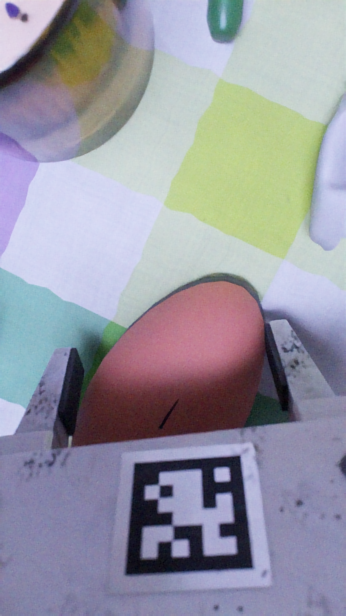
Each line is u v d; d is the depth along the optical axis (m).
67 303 0.193
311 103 0.174
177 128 0.180
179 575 0.091
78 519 0.104
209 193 0.182
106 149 0.184
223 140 0.179
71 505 0.107
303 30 0.171
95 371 0.196
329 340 0.184
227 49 0.174
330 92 0.173
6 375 0.199
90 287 0.191
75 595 0.091
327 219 0.154
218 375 0.155
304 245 0.181
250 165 0.179
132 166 0.183
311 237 0.164
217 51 0.175
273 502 0.100
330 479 0.102
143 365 0.158
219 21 0.161
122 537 0.099
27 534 0.103
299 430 0.113
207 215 0.183
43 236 0.191
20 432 0.145
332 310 0.183
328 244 0.171
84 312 0.193
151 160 0.182
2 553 0.100
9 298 0.196
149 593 0.090
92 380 0.177
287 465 0.107
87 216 0.188
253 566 0.091
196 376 0.155
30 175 0.188
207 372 0.155
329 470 0.104
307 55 0.172
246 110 0.176
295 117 0.175
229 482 0.105
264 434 0.114
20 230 0.191
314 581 0.087
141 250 0.187
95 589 0.092
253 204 0.181
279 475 0.105
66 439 0.156
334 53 0.171
